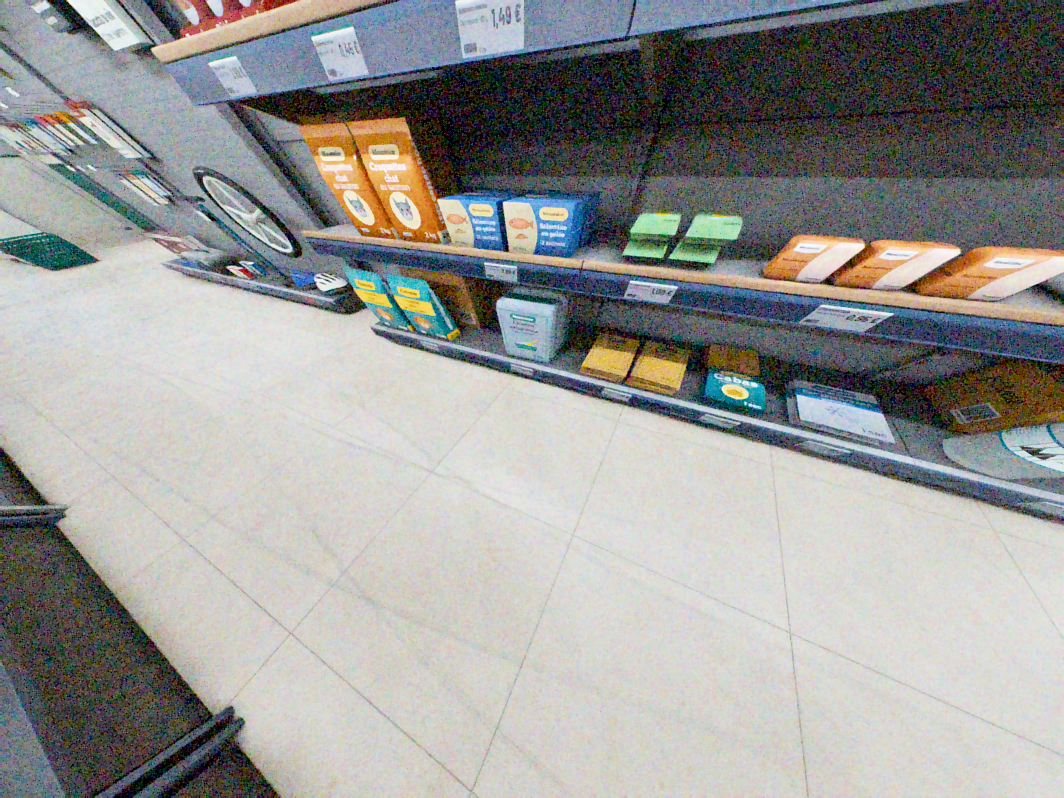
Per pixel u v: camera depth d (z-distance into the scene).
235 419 1.072
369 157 0.614
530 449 0.919
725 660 0.540
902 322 0.455
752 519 0.730
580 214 0.580
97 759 0.407
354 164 0.646
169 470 0.911
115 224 3.442
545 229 0.589
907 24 0.384
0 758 0.382
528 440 0.946
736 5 0.270
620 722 0.488
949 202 0.517
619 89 0.546
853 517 0.725
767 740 0.468
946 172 0.487
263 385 1.219
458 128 0.720
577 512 0.761
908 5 0.372
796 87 0.465
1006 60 0.381
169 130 1.121
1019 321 0.400
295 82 0.496
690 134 0.566
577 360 1.066
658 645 0.559
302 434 1.003
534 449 0.918
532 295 0.868
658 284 0.567
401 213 0.715
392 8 0.366
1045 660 0.524
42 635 0.525
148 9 0.742
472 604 0.619
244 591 0.654
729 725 0.481
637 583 0.637
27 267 2.693
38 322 1.775
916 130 0.459
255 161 1.096
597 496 0.792
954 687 0.504
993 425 0.703
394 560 0.690
